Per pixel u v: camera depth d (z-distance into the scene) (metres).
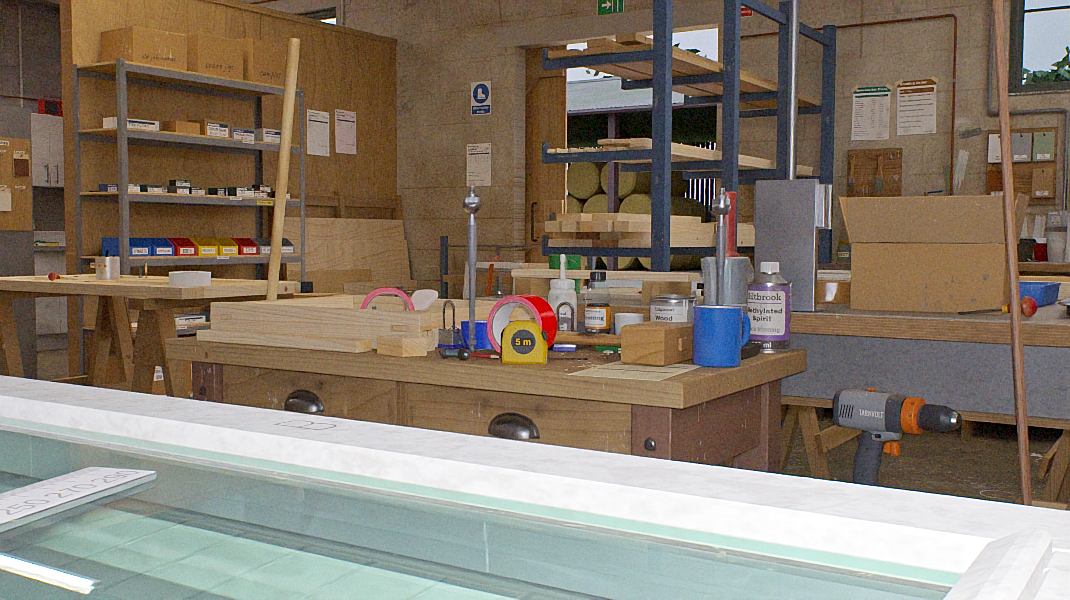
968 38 5.762
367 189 7.681
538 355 1.758
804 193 2.003
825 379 2.056
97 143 5.833
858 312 2.017
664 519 0.299
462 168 7.621
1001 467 4.646
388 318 1.976
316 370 1.943
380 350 1.904
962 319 1.863
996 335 1.832
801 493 0.299
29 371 6.881
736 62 4.878
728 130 4.897
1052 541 0.252
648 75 5.015
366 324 2.005
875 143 6.055
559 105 7.383
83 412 0.441
